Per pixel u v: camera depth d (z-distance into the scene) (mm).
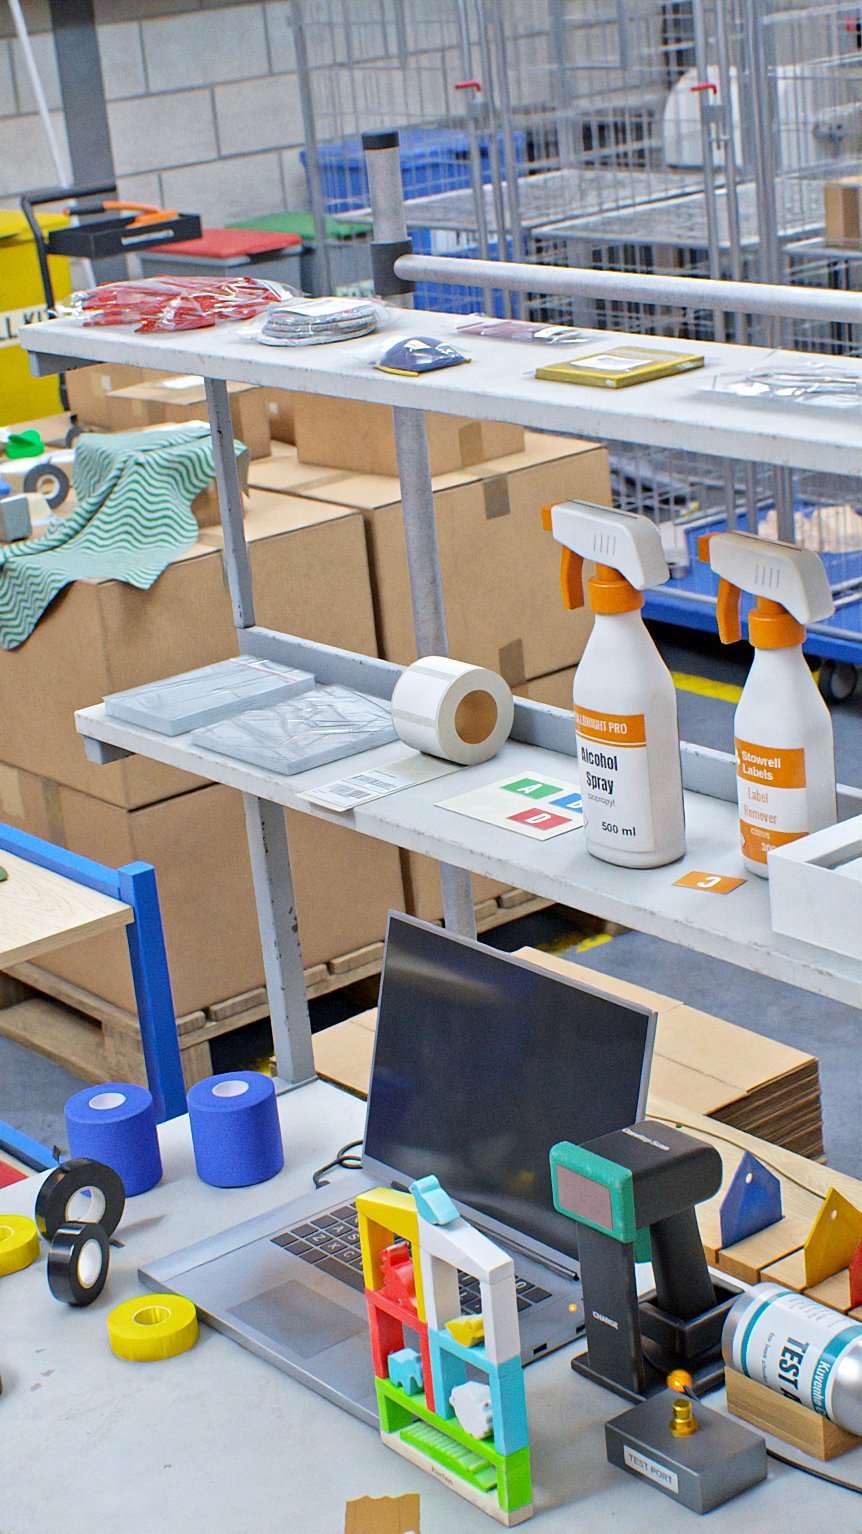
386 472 4333
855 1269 2218
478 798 1910
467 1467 1772
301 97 6407
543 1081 2027
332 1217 2131
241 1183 2224
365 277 8154
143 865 2440
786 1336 1799
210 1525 1776
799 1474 1766
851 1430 1766
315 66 8623
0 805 4299
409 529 2420
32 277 7442
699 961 4485
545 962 3516
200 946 4101
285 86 8569
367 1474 1814
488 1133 2077
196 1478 1830
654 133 9536
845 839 1628
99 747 2203
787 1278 2281
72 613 3946
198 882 4075
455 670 1969
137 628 3924
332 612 4135
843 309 1941
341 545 4121
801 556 1642
